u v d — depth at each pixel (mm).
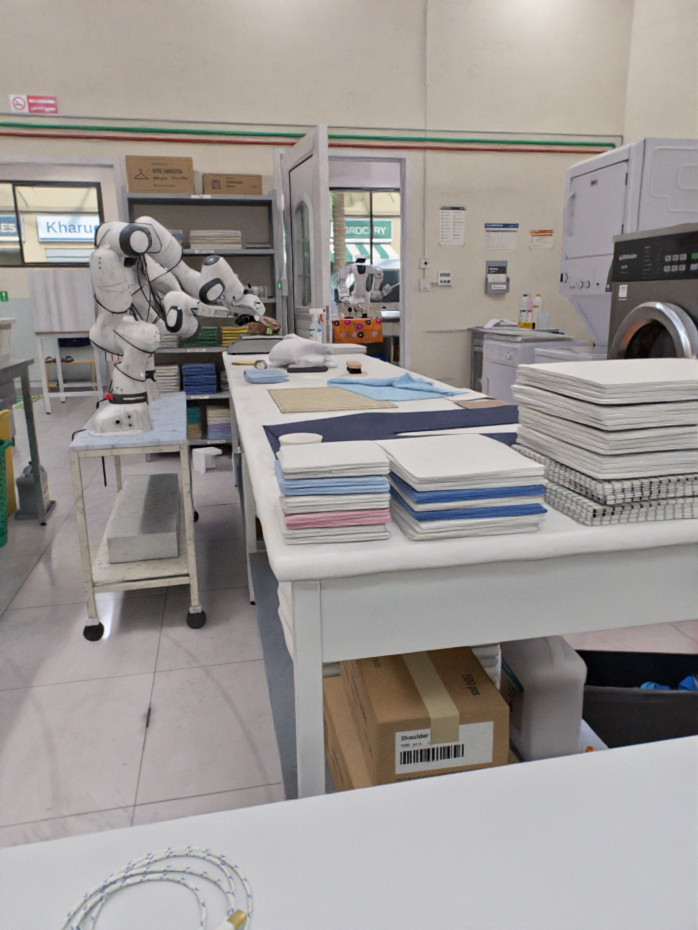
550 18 5257
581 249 3972
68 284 6903
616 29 5377
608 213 3687
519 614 961
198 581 2878
